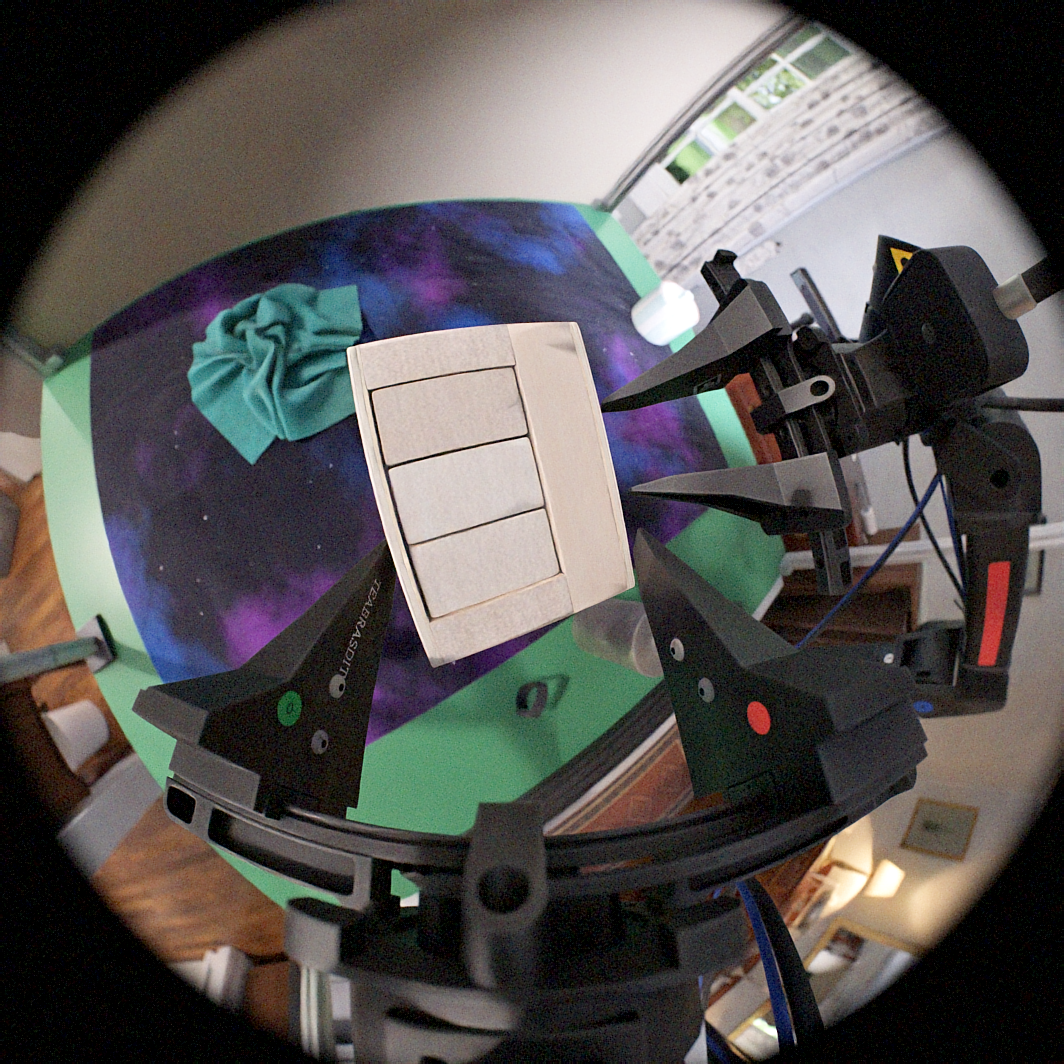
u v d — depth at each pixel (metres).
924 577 0.830
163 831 0.490
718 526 0.600
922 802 0.845
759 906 0.055
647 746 0.488
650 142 0.404
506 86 0.226
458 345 0.085
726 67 0.176
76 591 0.163
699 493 0.116
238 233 0.262
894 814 0.956
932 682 0.157
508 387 0.093
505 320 0.458
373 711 0.333
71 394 0.155
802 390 0.106
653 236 1.216
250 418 0.302
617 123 0.343
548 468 0.099
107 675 0.174
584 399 0.102
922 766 0.998
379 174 0.318
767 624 1.416
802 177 0.574
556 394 0.098
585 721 0.443
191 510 0.265
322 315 0.344
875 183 0.417
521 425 0.095
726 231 0.949
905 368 0.074
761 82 0.414
